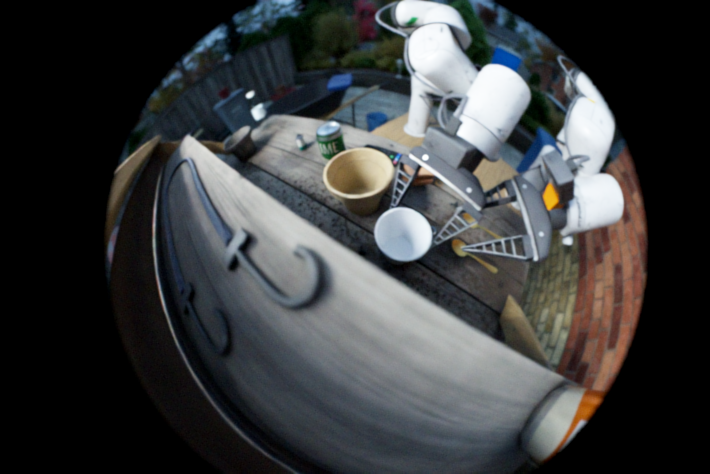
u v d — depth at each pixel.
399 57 2.196
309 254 0.079
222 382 0.056
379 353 0.070
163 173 0.165
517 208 0.537
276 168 0.435
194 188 0.112
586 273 0.423
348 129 0.484
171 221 0.100
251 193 0.100
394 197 0.271
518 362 0.062
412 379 0.065
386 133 0.663
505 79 0.077
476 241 0.353
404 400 0.061
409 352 0.070
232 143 0.405
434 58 0.099
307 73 2.434
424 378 0.065
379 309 0.077
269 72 1.923
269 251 0.086
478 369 0.064
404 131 0.670
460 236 0.357
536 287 0.897
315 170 0.422
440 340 0.071
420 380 0.065
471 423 0.051
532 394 0.050
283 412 0.055
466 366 0.065
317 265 0.078
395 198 0.275
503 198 0.187
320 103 1.101
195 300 0.074
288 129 0.511
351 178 0.360
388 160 0.291
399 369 0.067
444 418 0.055
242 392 0.057
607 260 0.255
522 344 0.183
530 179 0.412
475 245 0.203
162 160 0.176
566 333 0.414
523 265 0.331
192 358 0.053
